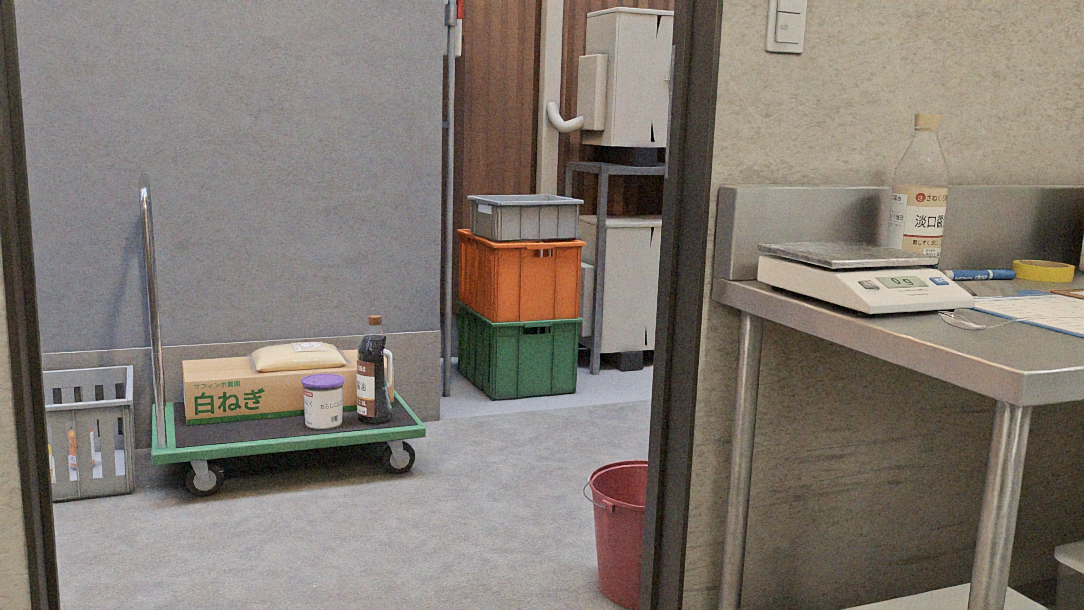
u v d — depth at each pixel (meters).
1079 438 1.933
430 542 2.305
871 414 1.706
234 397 2.654
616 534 1.987
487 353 3.486
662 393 1.606
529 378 3.497
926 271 1.309
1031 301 1.354
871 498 1.747
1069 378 0.995
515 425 3.196
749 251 1.471
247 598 2.015
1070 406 1.904
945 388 1.763
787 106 1.508
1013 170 1.719
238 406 2.663
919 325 1.183
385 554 2.235
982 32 1.628
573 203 3.487
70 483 2.468
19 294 1.167
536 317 3.459
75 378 2.736
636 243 3.855
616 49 3.666
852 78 1.545
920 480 1.786
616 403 3.479
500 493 2.617
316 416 2.608
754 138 1.497
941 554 1.847
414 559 2.214
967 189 1.615
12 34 1.145
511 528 2.397
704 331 1.534
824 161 1.557
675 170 1.532
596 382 3.748
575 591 2.088
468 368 3.716
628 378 3.821
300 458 2.833
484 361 3.524
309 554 2.223
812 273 1.301
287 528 2.357
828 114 1.541
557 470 2.801
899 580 1.818
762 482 1.642
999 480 1.045
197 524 2.364
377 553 2.238
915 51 1.582
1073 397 1.004
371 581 2.104
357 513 2.458
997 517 1.052
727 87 1.460
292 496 2.553
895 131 1.600
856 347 1.205
